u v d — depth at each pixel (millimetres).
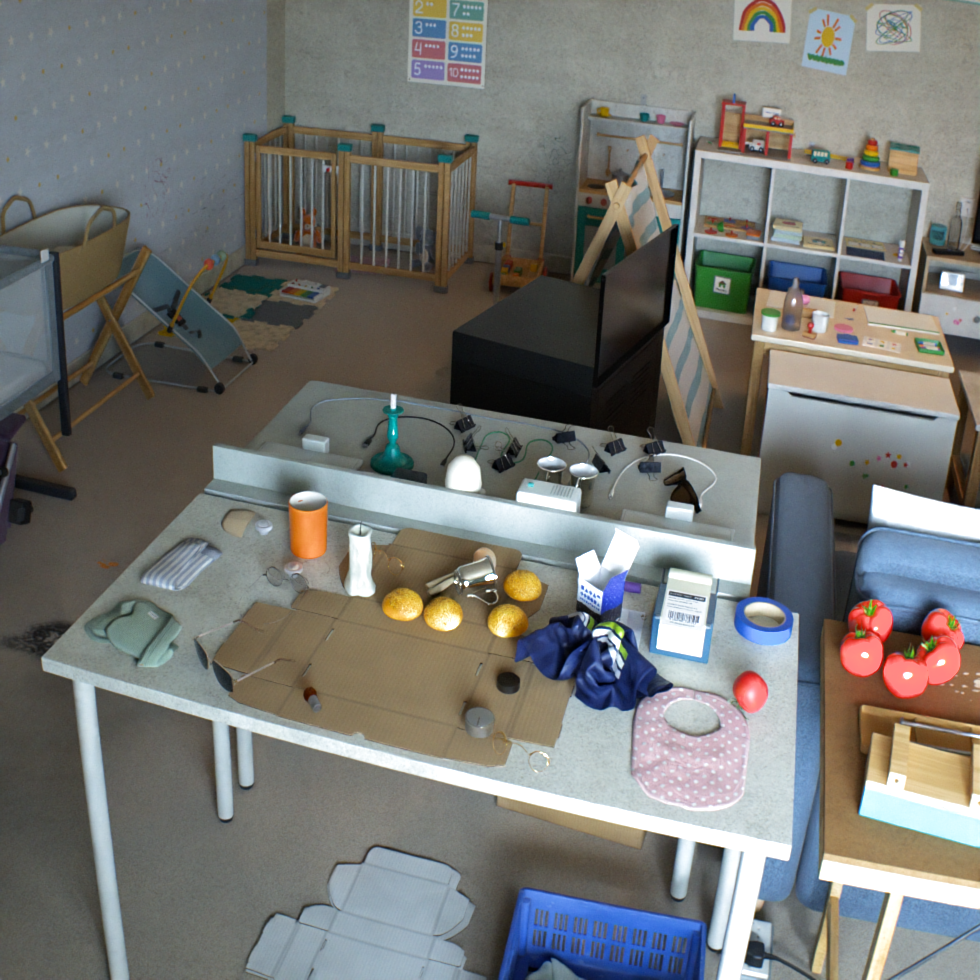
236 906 2507
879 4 5664
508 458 2701
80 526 3917
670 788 1758
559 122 6348
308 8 6551
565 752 1834
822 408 4029
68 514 3983
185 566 2242
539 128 6391
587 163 6330
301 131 6721
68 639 2026
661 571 2328
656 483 2663
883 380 4124
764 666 2053
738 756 1831
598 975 2369
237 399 4896
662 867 2670
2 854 2580
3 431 3793
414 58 6462
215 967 2353
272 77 6558
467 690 1960
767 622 2178
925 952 2431
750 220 6212
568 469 2706
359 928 2463
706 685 2000
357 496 2492
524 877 2631
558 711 1920
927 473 3986
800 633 2376
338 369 5229
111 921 2201
